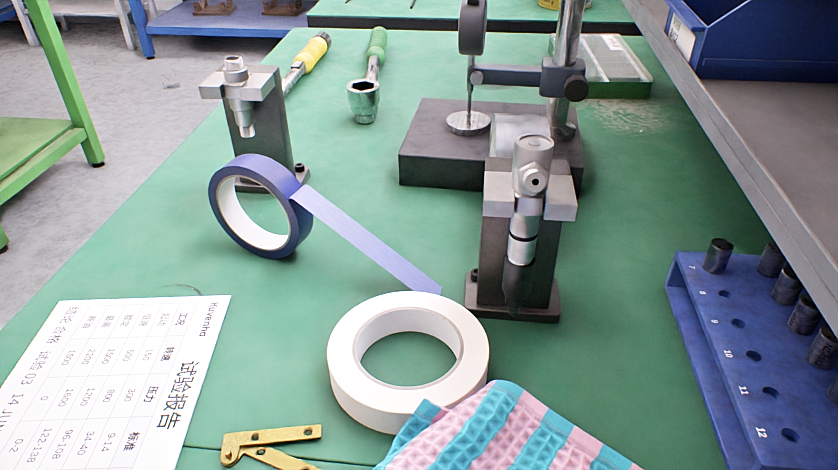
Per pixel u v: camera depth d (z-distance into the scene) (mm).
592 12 1210
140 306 493
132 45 3538
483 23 586
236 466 373
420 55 1006
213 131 771
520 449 371
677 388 419
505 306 477
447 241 567
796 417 350
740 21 419
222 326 475
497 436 368
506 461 364
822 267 255
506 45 1044
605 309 487
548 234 429
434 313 449
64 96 2181
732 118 390
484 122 672
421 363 441
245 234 551
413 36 1092
